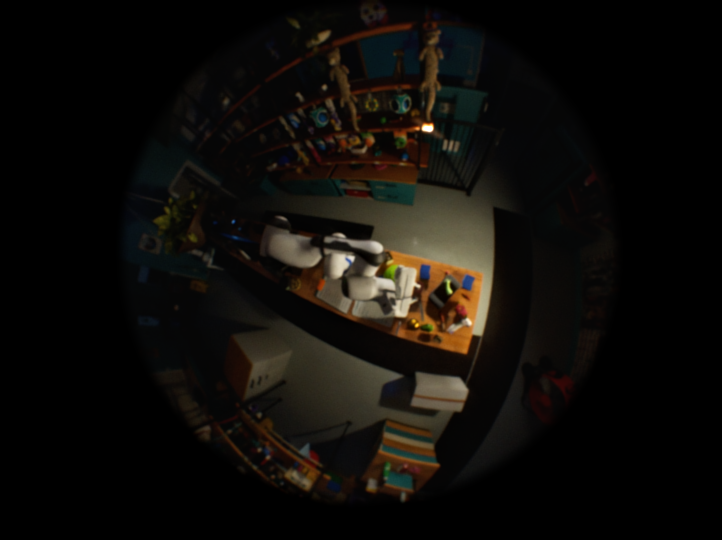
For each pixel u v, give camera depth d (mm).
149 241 1408
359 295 428
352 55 2638
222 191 3334
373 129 1047
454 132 1869
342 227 2314
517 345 1182
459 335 755
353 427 1305
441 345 764
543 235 1323
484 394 1098
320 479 446
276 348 1695
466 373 1275
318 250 424
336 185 2141
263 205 3190
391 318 891
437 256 1834
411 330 813
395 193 1926
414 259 979
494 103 2690
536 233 1456
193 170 2199
